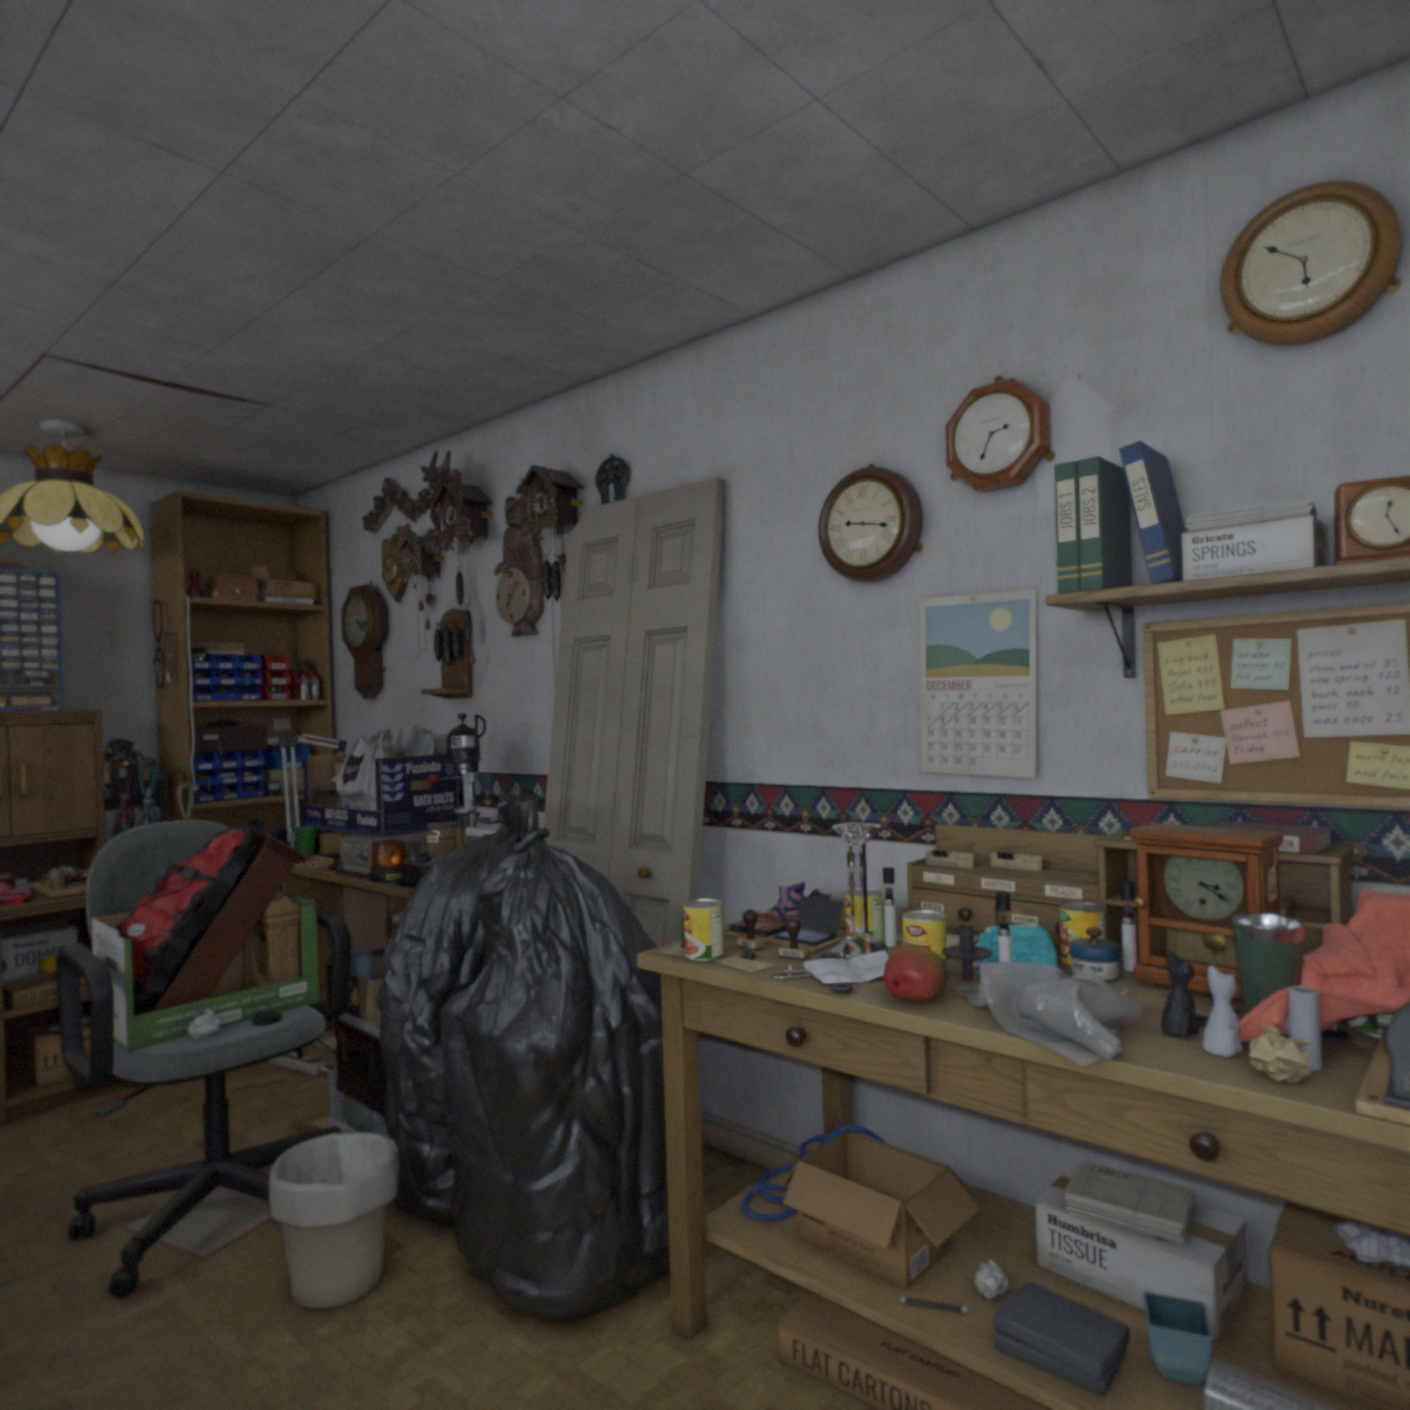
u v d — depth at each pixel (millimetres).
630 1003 1966
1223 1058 1223
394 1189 1995
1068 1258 1653
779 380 2372
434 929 2232
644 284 2210
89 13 1326
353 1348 1810
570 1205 1831
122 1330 1890
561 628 2840
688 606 2487
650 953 1828
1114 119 1640
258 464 3660
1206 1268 1493
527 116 1576
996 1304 1591
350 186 1767
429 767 3244
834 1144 1887
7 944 3151
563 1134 1838
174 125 1575
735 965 1717
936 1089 1439
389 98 1520
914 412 2118
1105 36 1433
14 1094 2933
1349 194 1529
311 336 2453
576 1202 1837
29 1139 2777
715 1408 1625
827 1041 1553
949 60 1474
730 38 1409
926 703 2109
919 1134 2155
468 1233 1979
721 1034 1711
